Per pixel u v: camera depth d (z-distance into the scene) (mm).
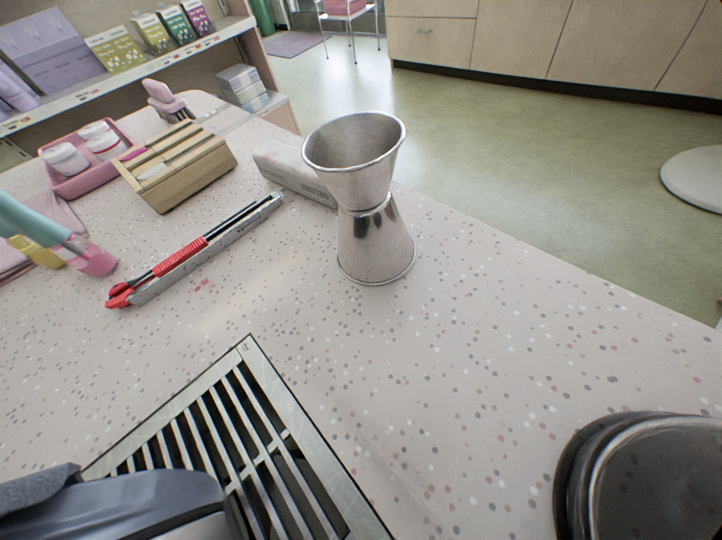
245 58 1582
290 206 212
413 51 1933
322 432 117
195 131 264
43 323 191
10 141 1204
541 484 94
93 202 281
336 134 125
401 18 1851
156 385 146
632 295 124
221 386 163
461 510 95
